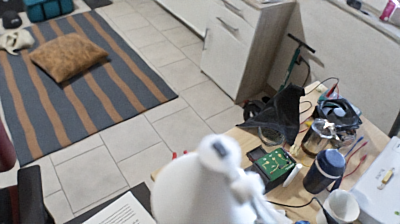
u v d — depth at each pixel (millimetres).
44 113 1769
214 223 292
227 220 297
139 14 2926
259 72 1989
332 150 646
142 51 2430
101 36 2516
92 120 1781
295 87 856
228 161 267
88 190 1443
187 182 295
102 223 635
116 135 1738
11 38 2195
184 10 2543
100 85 2037
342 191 612
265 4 1528
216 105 2057
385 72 1380
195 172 286
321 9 1566
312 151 775
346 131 827
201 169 271
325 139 729
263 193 680
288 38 1857
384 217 608
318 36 1656
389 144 835
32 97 1856
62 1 2620
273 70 2088
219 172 262
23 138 1594
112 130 1762
